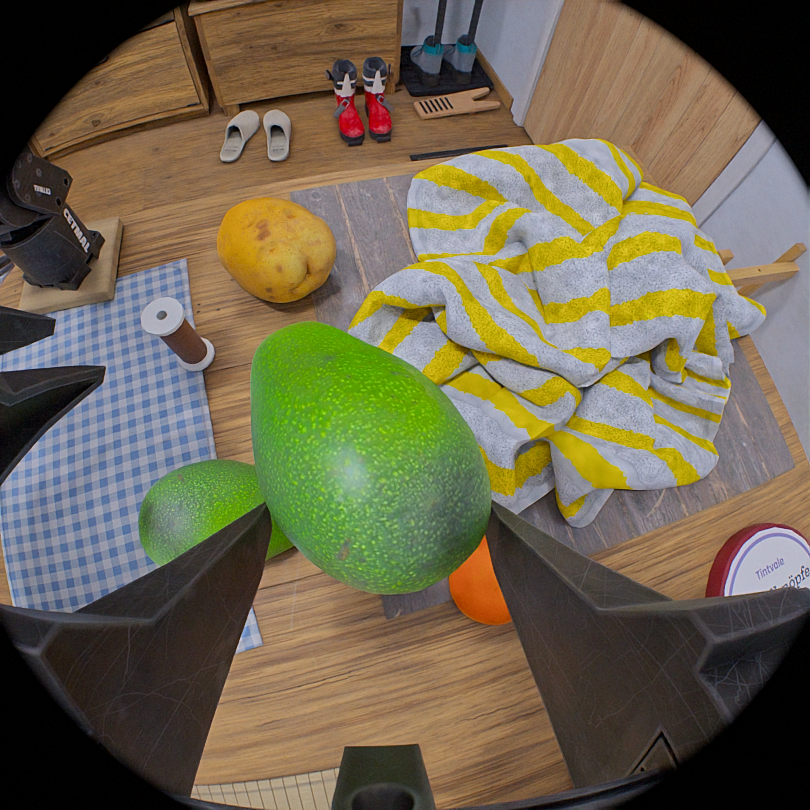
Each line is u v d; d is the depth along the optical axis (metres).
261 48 1.225
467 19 1.587
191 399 0.276
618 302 0.260
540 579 0.088
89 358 0.281
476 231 0.336
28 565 0.229
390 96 1.528
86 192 1.275
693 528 0.270
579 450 0.232
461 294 0.244
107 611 0.064
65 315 0.292
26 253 0.241
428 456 0.093
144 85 1.209
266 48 1.230
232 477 0.198
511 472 0.229
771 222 0.712
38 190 0.208
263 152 1.373
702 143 0.813
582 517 0.256
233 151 1.346
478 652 0.236
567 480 0.236
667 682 0.051
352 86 1.304
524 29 1.282
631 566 0.259
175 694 0.068
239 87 1.335
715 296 0.229
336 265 0.322
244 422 0.275
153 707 0.061
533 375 0.252
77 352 0.282
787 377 0.767
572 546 0.260
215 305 0.304
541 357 0.235
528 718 0.224
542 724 0.223
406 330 0.286
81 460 0.256
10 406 0.145
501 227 0.299
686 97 0.802
